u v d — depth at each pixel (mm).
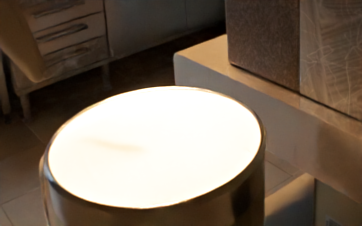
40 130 2604
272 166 2145
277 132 361
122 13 2795
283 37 352
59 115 2730
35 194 2121
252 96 374
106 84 2931
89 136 196
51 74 2649
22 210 2032
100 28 2752
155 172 177
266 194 1985
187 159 181
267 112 364
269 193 1989
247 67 392
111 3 2741
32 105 2869
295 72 352
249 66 390
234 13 389
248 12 375
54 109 2797
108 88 2932
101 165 185
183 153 184
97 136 195
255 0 366
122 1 2777
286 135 354
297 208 526
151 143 191
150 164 182
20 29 80
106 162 186
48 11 2555
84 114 223
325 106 337
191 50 444
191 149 186
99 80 3076
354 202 417
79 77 3145
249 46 384
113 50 2806
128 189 172
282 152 361
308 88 345
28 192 2141
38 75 90
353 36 303
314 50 332
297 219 512
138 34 2887
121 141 192
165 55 3320
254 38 377
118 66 3235
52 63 2597
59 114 2740
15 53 82
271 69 371
